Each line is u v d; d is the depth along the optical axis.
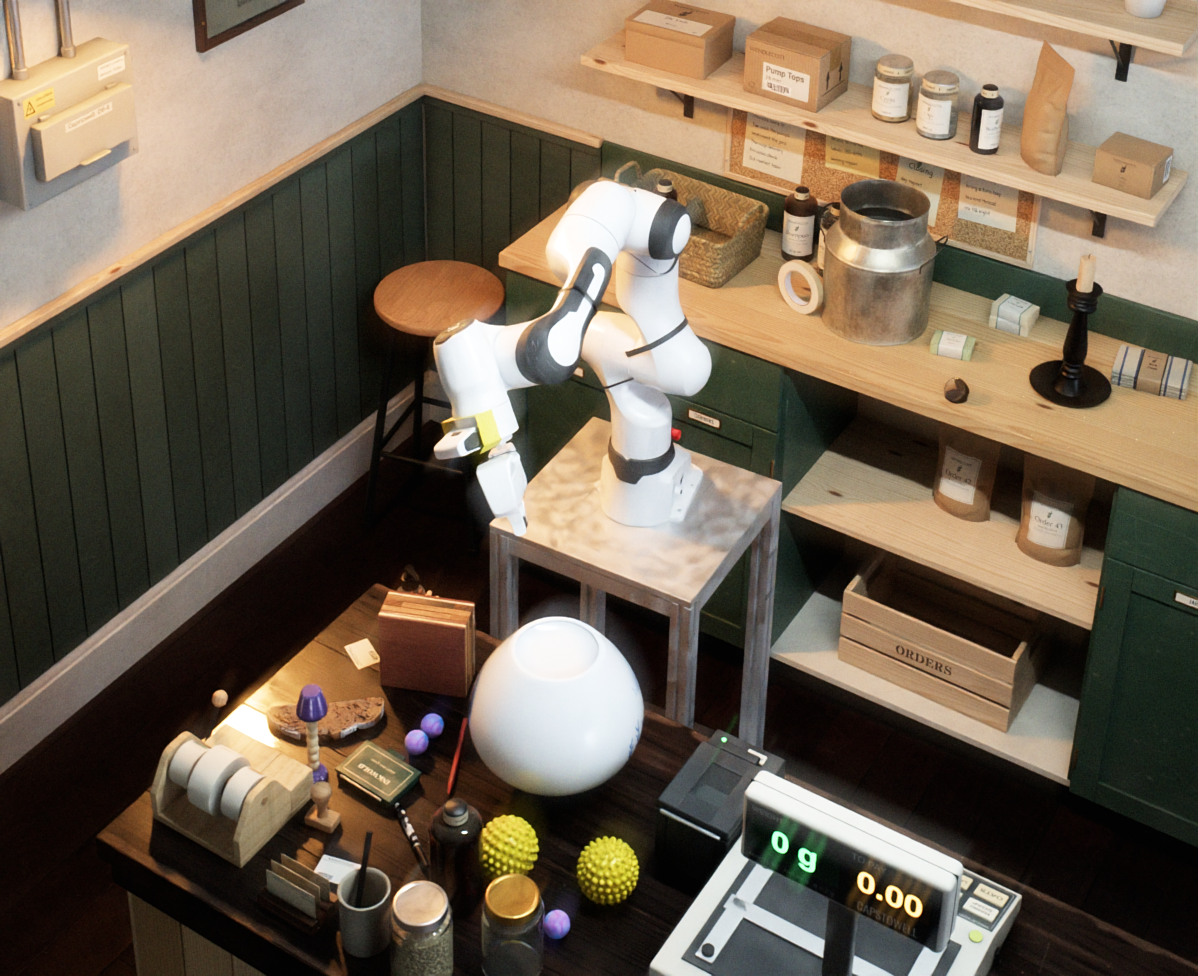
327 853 2.680
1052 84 3.685
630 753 2.722
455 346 2.794
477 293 4.564
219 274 4.234
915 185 4.086
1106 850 3.872
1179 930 3.696
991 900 2.538
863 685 4.135
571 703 2.663
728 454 4.073
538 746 2.653
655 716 2.937
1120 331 3.936
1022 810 3.963
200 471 4.346
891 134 3.865
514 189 4.720
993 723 4.017
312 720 2.736
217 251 4.209
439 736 2.888
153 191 3.991
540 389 4.310
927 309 3.944
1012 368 3.841
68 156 3.582
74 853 3.799
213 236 4.183
